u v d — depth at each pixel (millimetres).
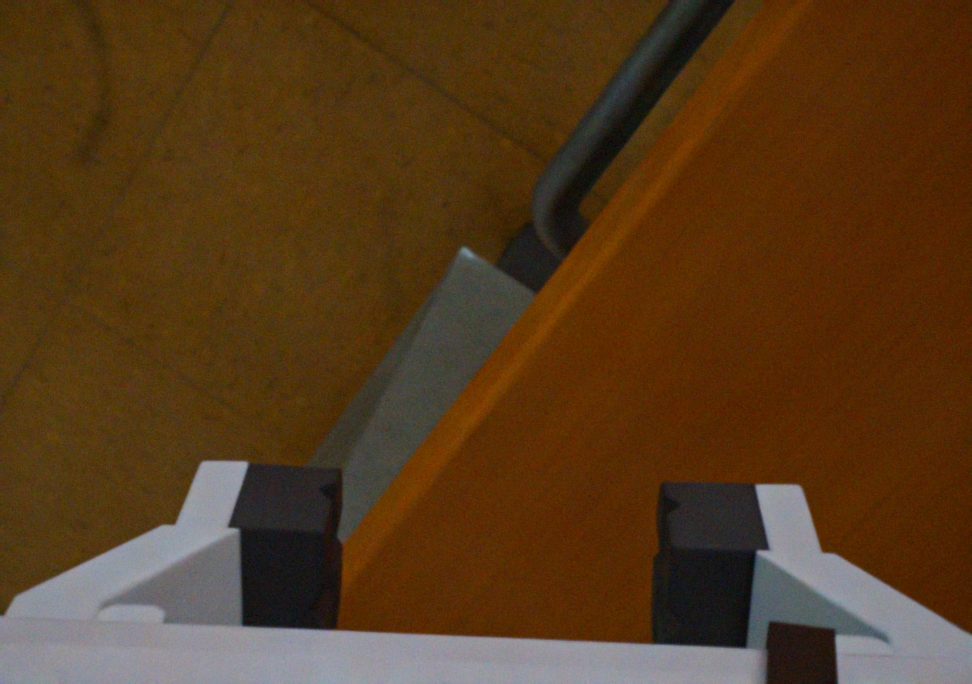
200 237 1222
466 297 1022
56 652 135
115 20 1154
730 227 281
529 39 1094
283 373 1263
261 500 179
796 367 291
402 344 1013
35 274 1270
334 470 186
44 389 1321
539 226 363
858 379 289
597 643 141
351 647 138
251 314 1244
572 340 298
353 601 338
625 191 303
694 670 136
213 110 1170
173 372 1285
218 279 1236
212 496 179
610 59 1088
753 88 269
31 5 1162
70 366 1304
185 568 167
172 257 1235
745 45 279
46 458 1354
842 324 285
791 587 168
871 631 158
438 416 929
